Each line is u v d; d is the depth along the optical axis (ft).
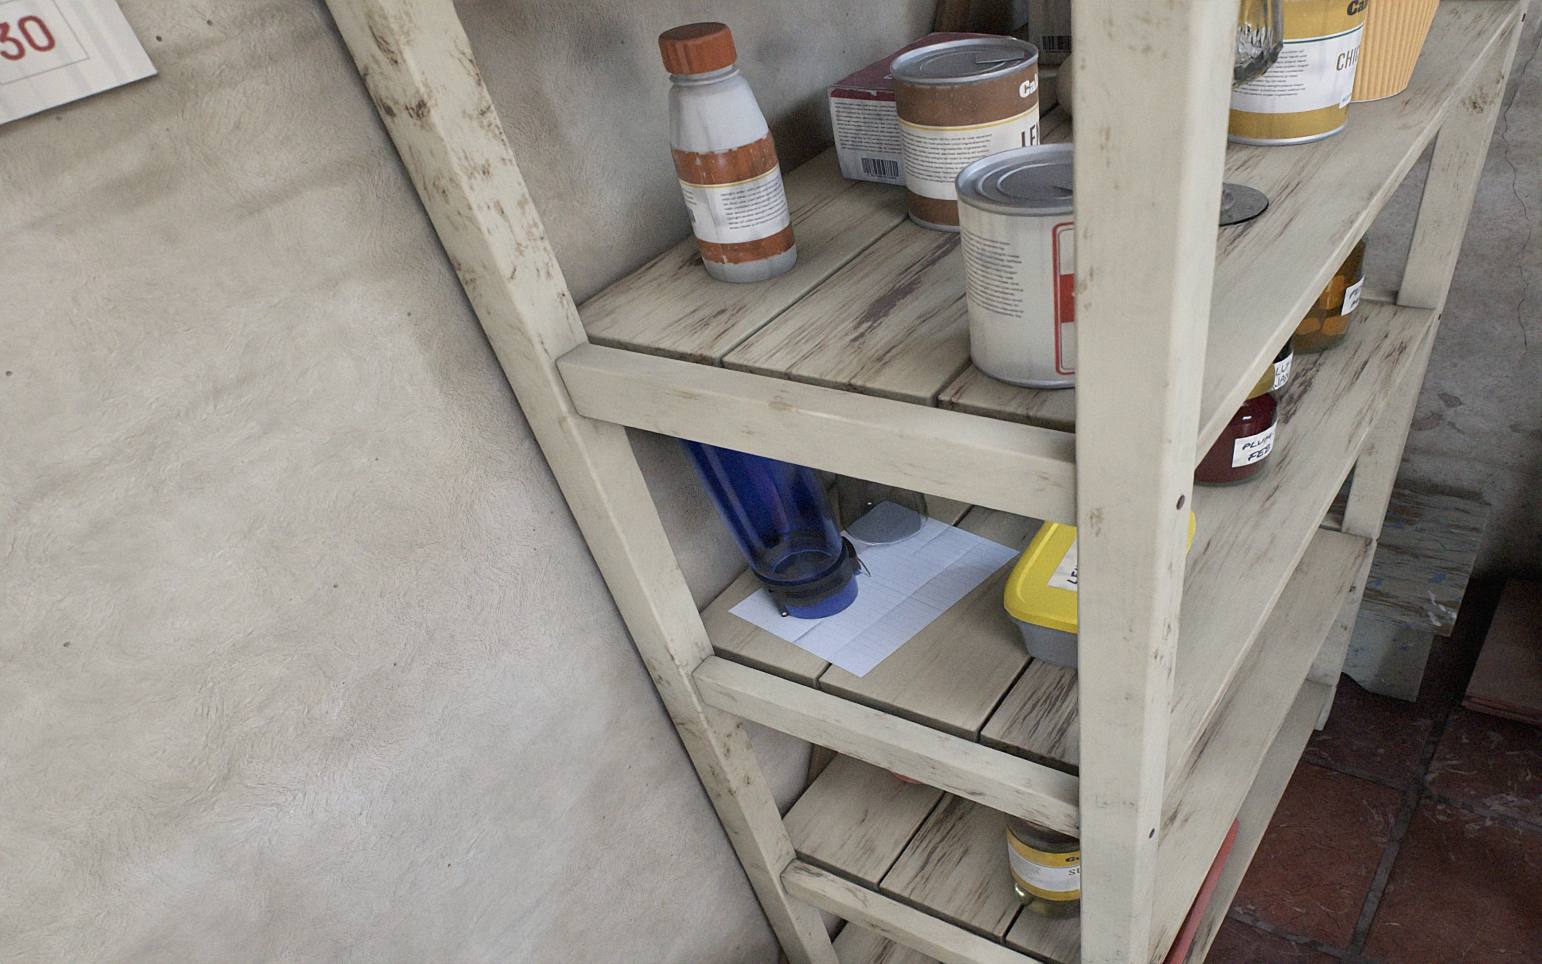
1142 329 1.319
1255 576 2.717
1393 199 4.764
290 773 2.038
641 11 2.135
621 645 2.729
